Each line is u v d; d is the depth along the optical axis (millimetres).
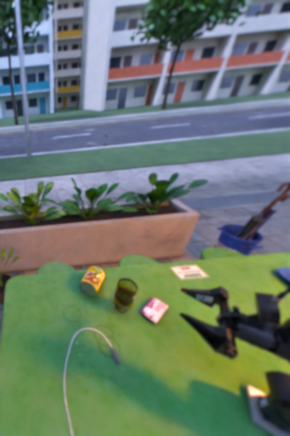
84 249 1855
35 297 843
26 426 508
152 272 902
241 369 569
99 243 1823
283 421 440
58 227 1725
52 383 581
